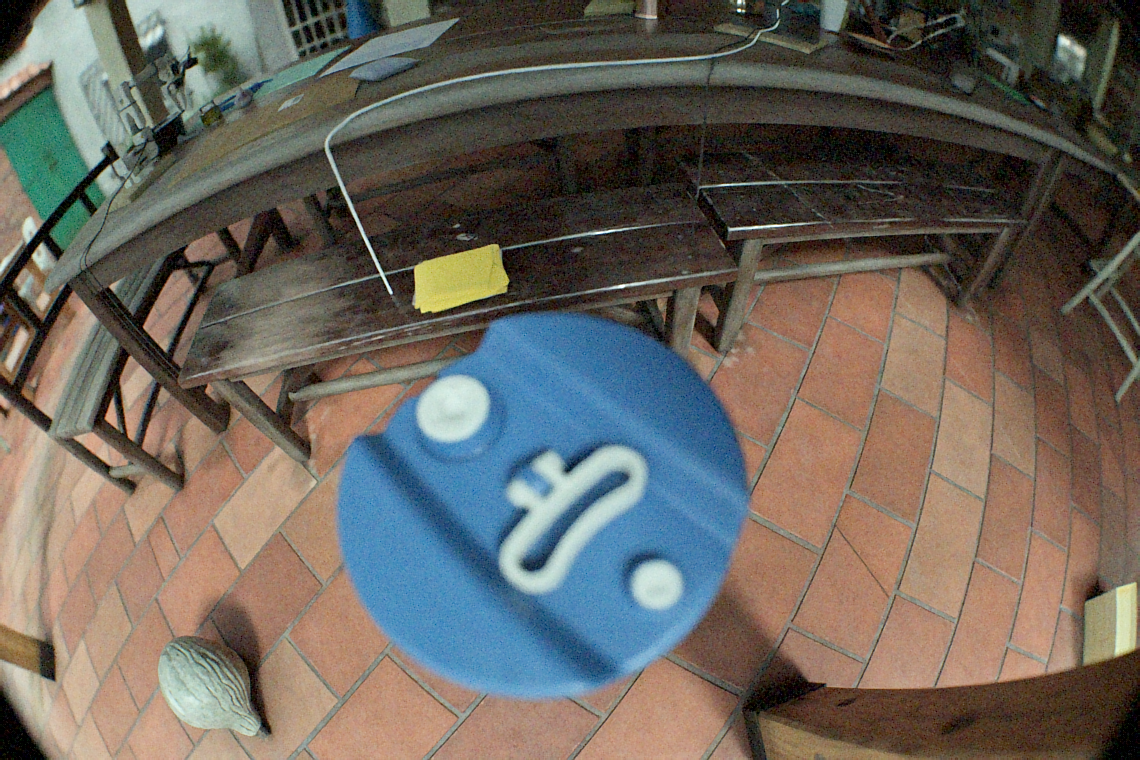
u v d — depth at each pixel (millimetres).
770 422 1080
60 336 1737
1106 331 1129
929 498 896
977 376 1089
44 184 2181
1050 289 1310
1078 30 1555
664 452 355
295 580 897
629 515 357
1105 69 1223
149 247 625
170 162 668
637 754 657
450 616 282
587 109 659
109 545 903
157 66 559
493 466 392
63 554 844
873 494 931
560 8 993
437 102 554
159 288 1056
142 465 890
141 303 946
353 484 348
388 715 713
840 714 417
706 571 323
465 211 1727
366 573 302
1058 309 1233
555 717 717
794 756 448
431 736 689
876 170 1004
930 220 872
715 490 332
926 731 232
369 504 337
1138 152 1234
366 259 870
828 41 742
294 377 1001
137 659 685
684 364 397
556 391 414
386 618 281
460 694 750
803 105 678
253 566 913
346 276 844
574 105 650
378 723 700
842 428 1047
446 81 569
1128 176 702
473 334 1322
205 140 712
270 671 748
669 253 804
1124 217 1562
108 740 456
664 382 387
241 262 1245
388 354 1303
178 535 952
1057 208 1485
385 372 1074
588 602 317
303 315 788
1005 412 997
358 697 734
